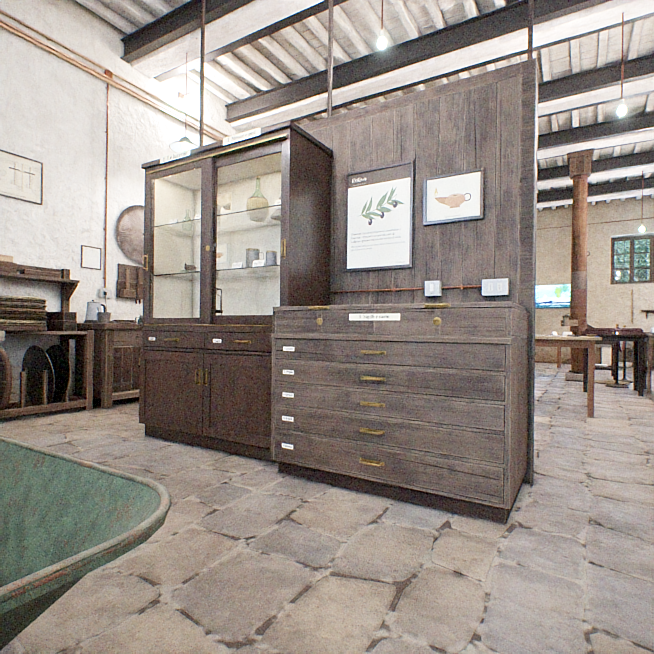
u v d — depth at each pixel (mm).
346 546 1555
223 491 2062
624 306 10425
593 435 3300
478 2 4346
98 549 394
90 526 586
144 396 3054
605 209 10640
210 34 4341
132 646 1052
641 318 10250
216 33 4326
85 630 1104
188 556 1471
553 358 11201
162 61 4805
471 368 1775
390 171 2610
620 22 4153
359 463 2037
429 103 2499
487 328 1745
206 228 2775
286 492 2062
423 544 1573
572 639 1094
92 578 1333
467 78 2386
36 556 613
